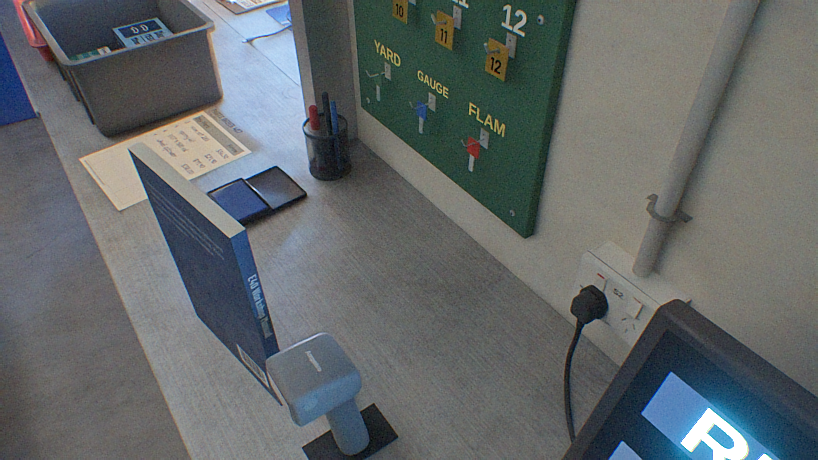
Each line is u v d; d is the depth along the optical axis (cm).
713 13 48.4
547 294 85.2
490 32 69.7
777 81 46.4
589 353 78.9
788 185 49.0
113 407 182.9
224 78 137.3
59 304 214.3
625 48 56.9
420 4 79.1
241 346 73.3
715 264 58.4
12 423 179.4
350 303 86.1
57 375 191.9
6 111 300.5
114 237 97.5
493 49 67.3
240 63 142.7
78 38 139.1
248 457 69.0
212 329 81.5
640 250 63.1
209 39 120.8
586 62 61.7
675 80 53.8
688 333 42.9
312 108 100.3
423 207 101.8
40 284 221.8
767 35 45.6
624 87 58.9
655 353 45.2
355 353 79.6
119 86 114.9
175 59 118.6
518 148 74.2
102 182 108.5
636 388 47.0
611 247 68.6
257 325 62.5
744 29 45.3
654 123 57.7
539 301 85.8
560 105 67.4
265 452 69.4
